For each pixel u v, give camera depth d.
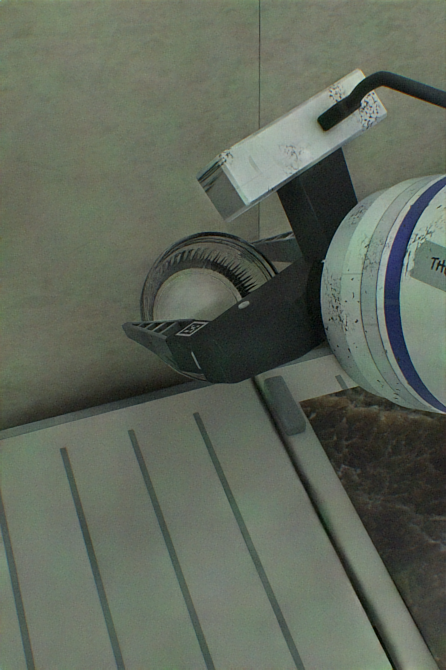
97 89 0.559
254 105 0.600
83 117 0.568
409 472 0.659
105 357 0.699
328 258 0.410
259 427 0.692
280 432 0.701
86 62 0.547
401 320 0.369
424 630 0.577
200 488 0.655
